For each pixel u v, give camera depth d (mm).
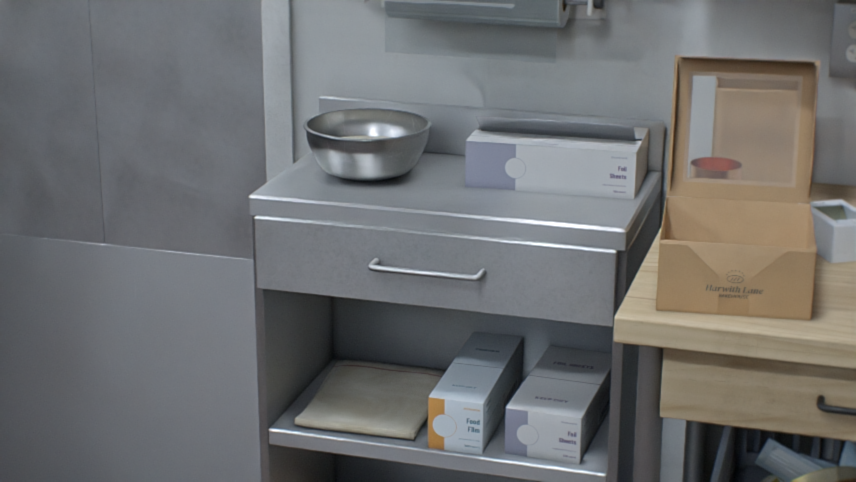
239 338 3232
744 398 2128
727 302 2102
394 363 3037
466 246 2533
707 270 2092
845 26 2590
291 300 2823
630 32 2741
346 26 2889
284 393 2834
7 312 3380
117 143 3177
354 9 2875
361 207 2575
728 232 2280
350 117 2811
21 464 3494
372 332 3031
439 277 2520
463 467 2681
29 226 3299
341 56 2910
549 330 2922
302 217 2611
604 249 2470
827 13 2635
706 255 2087
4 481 3522
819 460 2626
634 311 2121
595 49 2768
